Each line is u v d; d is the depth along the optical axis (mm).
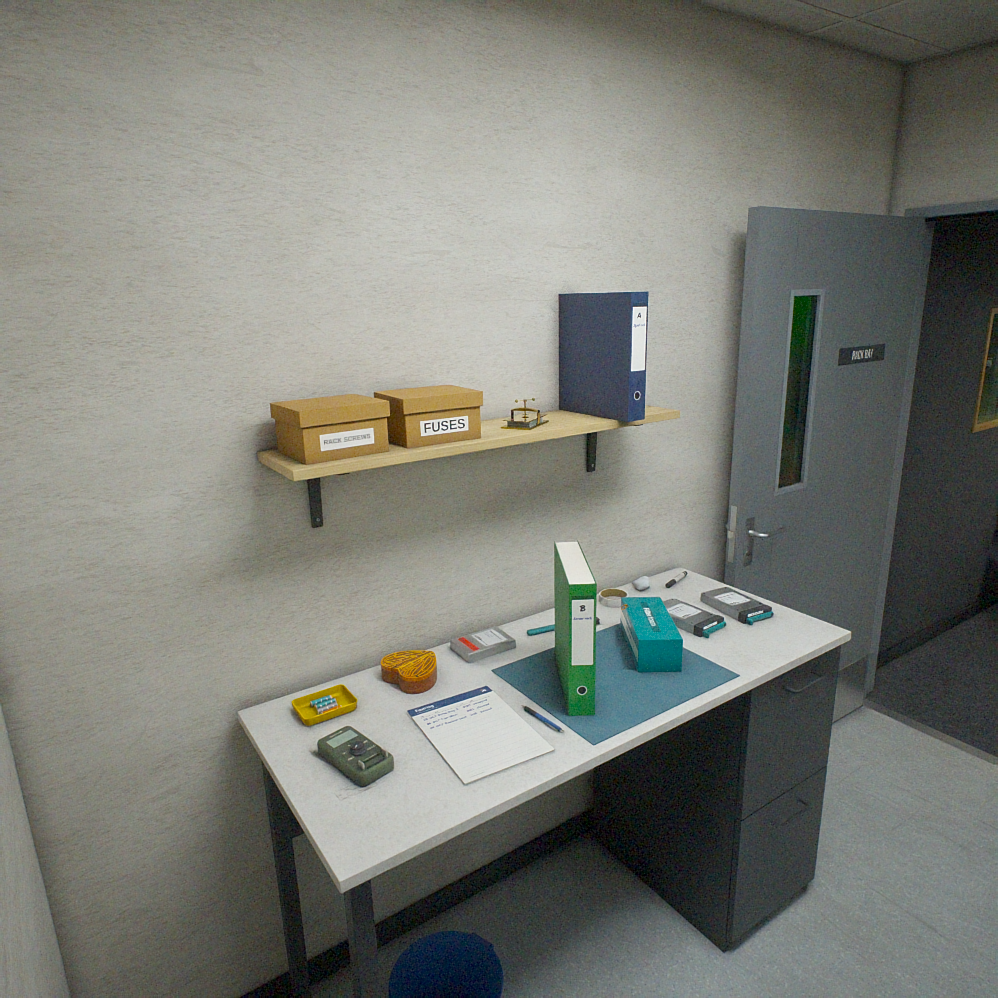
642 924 2133
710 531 2558
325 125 1523
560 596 1692
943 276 3099
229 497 1574
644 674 1777
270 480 1618
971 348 3384
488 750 1491
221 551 1589
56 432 1364
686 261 2209
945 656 3621
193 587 1571
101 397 1394
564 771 1429
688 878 2104
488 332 1860
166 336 1436
